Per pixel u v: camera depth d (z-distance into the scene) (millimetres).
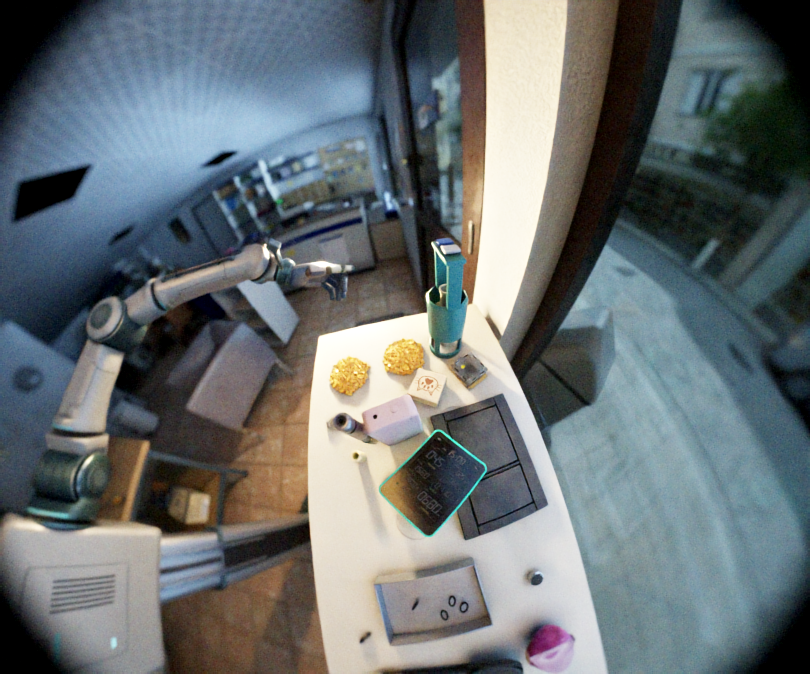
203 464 703
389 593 165
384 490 244
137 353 1992
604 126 96
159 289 177
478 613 127
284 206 2749
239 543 311
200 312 2749
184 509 512
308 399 1412
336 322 1929
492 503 240
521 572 160
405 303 1962
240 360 1012
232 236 2963
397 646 100
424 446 293
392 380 434
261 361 1196
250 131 1137
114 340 118
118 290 1973
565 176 175
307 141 2074
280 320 1689
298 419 1308
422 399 368
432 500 231
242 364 1028
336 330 1855
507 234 338
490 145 255
